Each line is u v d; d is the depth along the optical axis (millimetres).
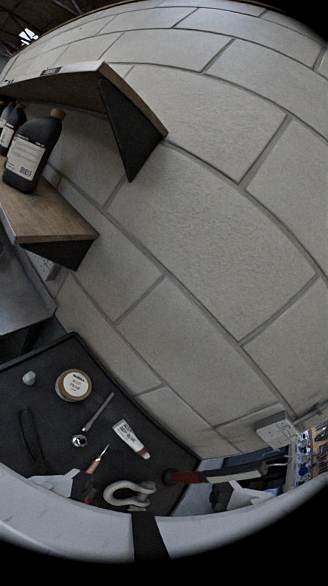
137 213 383
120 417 376
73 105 418
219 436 307
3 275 624
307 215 188
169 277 365
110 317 472
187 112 272
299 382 195
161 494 182
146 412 409
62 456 223
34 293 658
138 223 386
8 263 682
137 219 386
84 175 457
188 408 364
